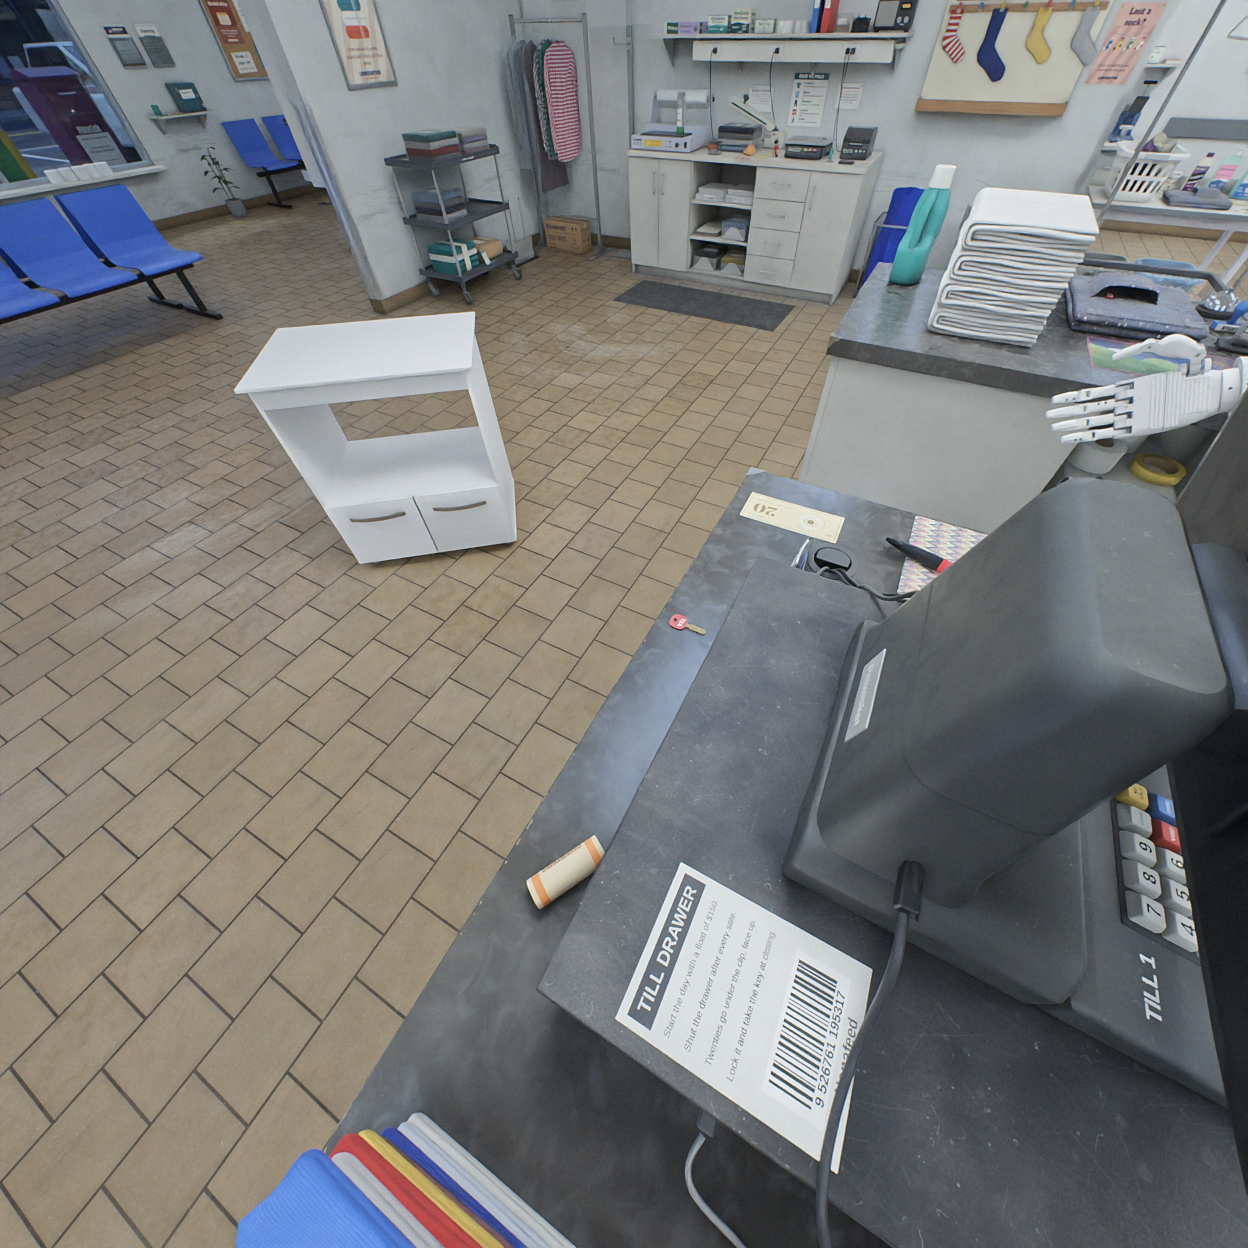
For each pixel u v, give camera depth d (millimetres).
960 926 291
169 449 2858
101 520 2450
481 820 1508
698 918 337
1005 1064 289
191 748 1668
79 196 3539
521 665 1871
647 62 4170
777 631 495
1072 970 273
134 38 5300
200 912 1358
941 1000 308
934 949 312
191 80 5774
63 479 2677
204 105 5801
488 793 1561
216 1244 987
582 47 4301
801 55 3557
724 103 4123
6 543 2346
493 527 2148
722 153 3913
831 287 4083
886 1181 260
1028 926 284
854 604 517
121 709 1767
